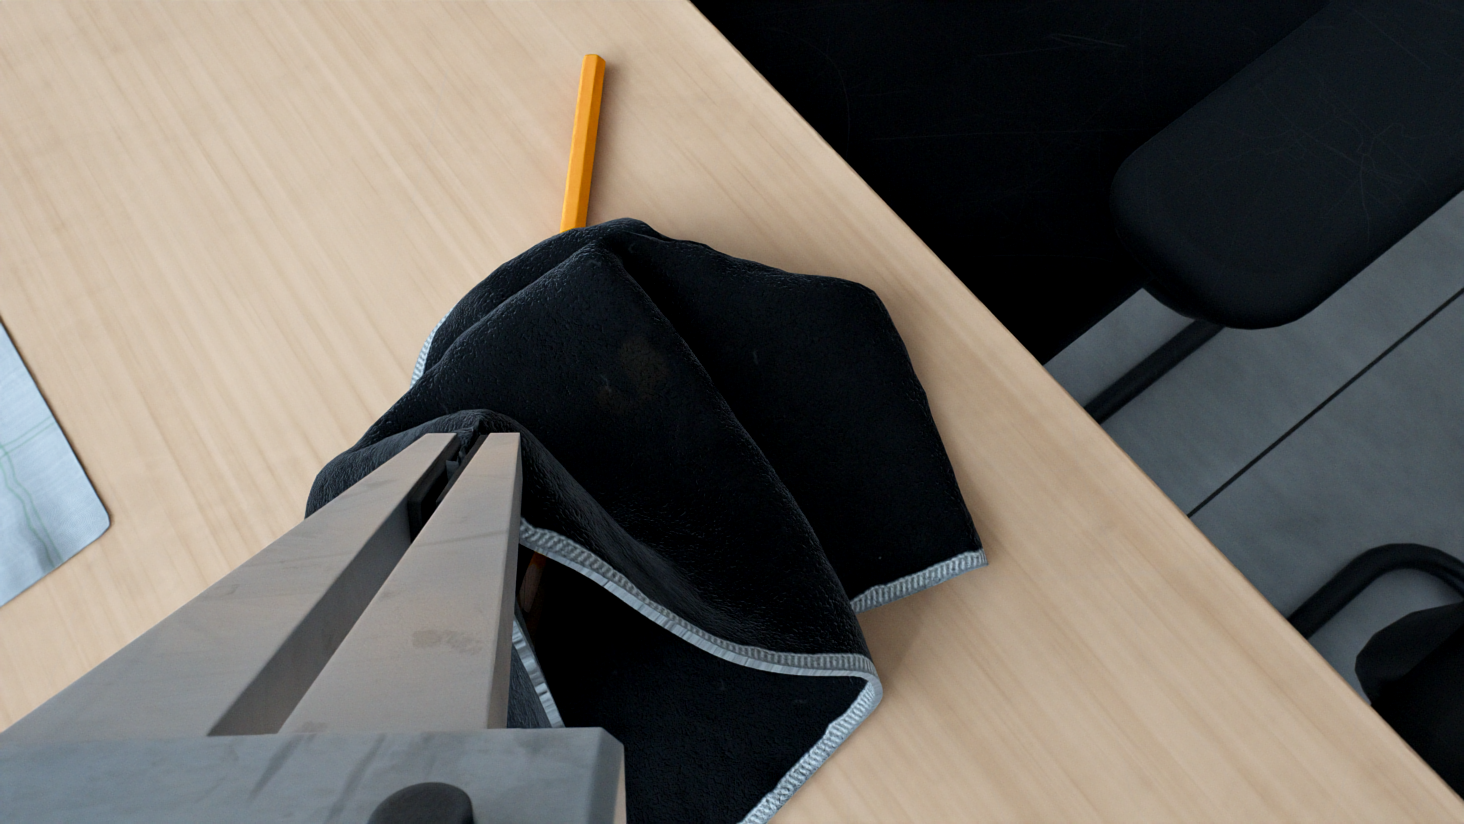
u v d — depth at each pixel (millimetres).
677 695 249
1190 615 246
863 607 249
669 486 253
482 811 60
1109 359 1042
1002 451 265
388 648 106
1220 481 986
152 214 321
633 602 193
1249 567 955
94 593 278
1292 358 1022
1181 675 241
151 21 350
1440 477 966
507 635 124
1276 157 377
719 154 306
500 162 314
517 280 281
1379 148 374
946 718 243
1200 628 244
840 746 244
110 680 99
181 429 293
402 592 118
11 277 318
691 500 250
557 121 317
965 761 240
